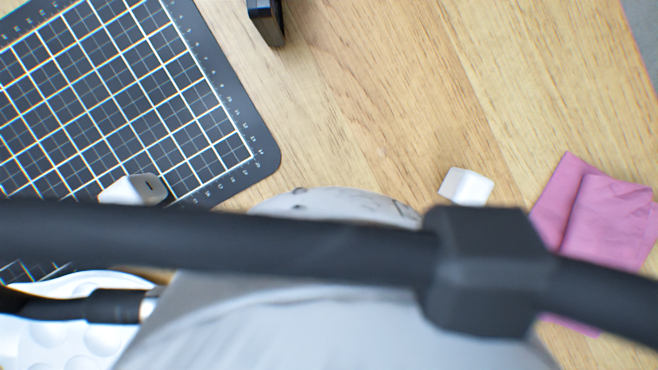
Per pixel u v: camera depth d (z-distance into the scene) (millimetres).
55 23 282
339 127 299
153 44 286
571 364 330
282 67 292
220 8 286
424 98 297
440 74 295
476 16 290
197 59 288
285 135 299
